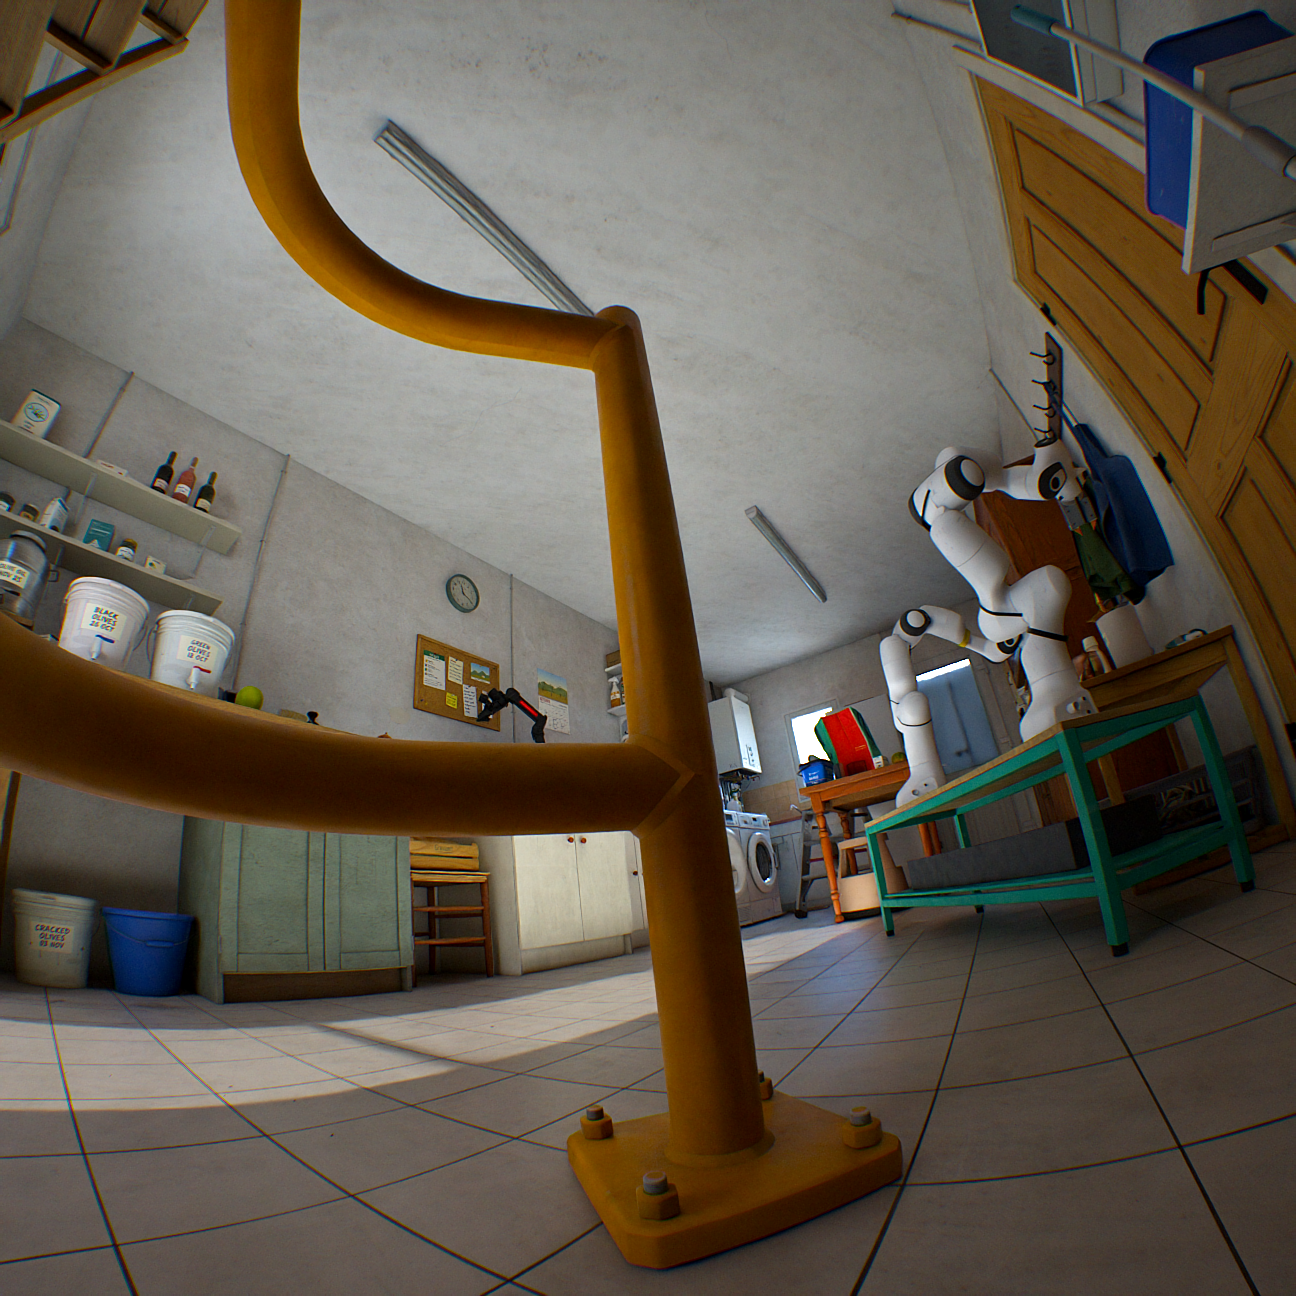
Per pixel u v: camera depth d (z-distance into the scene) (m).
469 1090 0.656
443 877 2.122
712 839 0.466
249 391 2.169
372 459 2.732
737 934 0.444
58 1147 0.259
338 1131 0.470
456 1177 0.387
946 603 5.091
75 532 1.578
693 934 0.427
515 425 2.695
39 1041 0.518
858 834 3.861
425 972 2.336
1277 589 0.840
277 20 0.288
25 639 0.204
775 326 2.308
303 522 2.578
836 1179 0.296
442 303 0.658
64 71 0.617
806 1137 0.368
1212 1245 0.113
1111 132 0.656
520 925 2.218
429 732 2.884
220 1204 0.266
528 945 2.211
